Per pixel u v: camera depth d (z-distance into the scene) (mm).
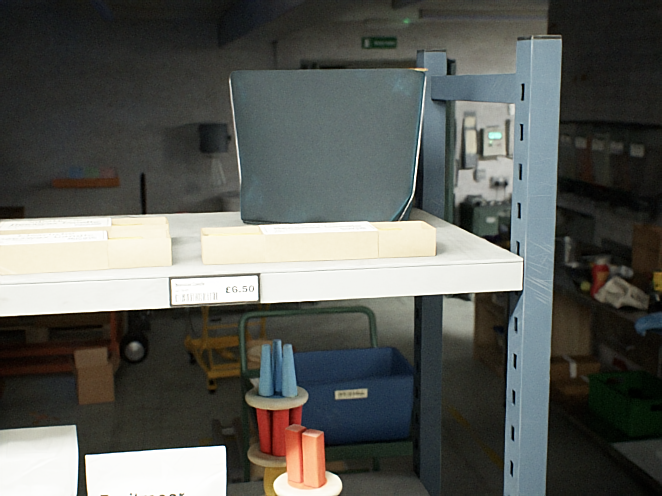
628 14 4854
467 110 7773
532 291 894
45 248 827
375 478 1295
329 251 879
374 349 2865
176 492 916
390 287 867
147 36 7183
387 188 1019
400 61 8014
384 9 6278
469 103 7766
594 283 3998
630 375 4452
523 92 895
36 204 7246
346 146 1031
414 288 872
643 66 4722
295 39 7401
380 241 887
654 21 4611
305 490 1060
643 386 4457
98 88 7182
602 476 4297
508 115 7849
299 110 1063
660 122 4585
